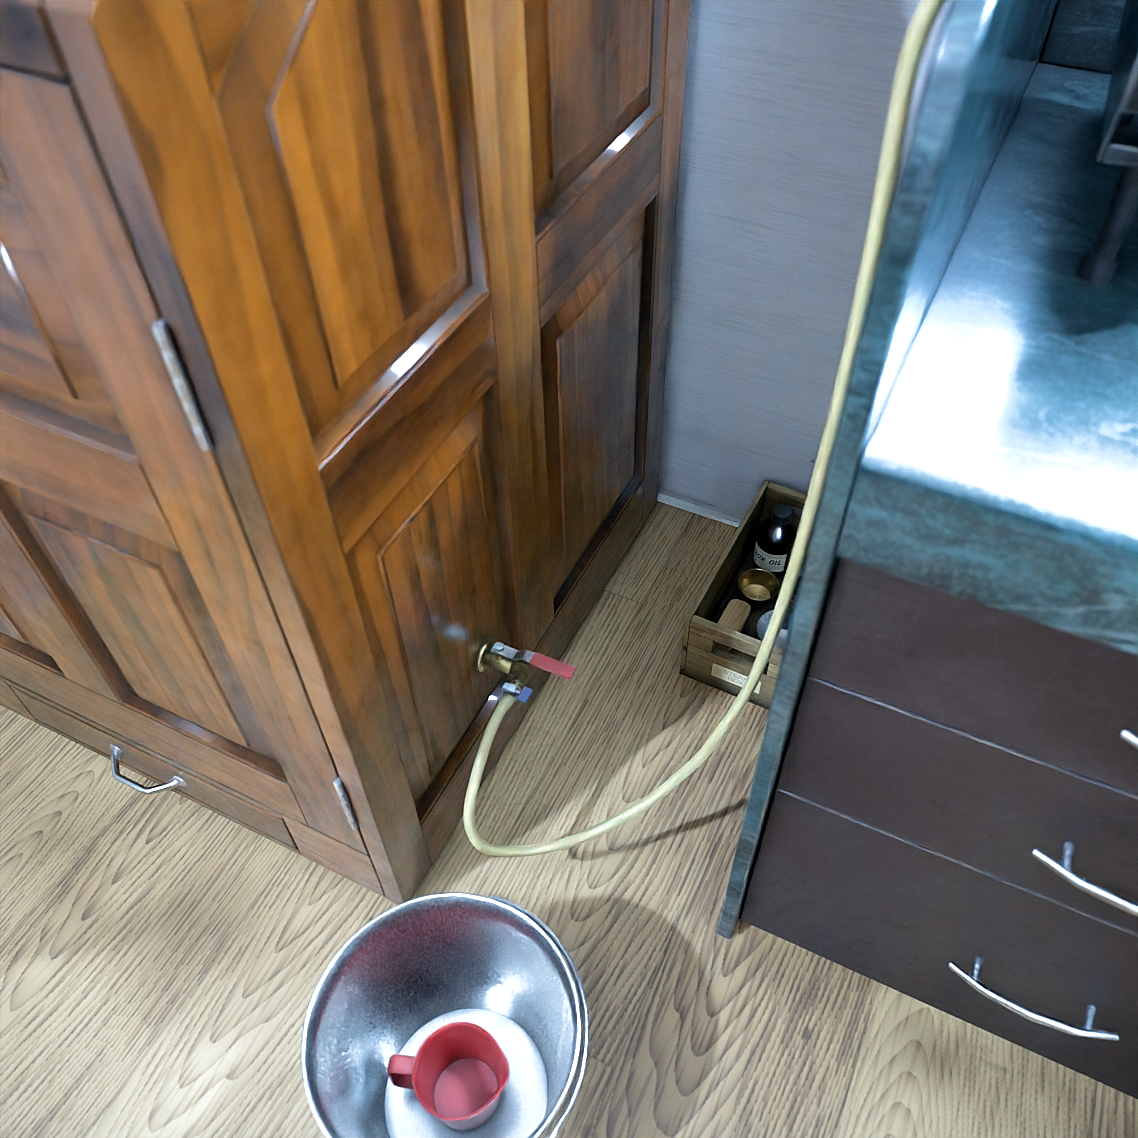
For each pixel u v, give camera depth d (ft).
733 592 5.261
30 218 1.949
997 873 3.016
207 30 1.733
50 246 1.984
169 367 2.048
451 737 3.929
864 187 3.994
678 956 4.037
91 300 2.051
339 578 2.742
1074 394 2.209
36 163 1.824
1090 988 3.231
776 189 4.165
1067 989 3.298
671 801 4.496
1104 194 2.784
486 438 3.424
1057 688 2.373
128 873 4.295
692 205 4.390
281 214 2.091
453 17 2.416
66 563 3.135
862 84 3.728
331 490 2.562
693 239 4.506
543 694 4.885
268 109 1.944
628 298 4.122
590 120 3.245
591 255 3.604
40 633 3.721
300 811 3.810
